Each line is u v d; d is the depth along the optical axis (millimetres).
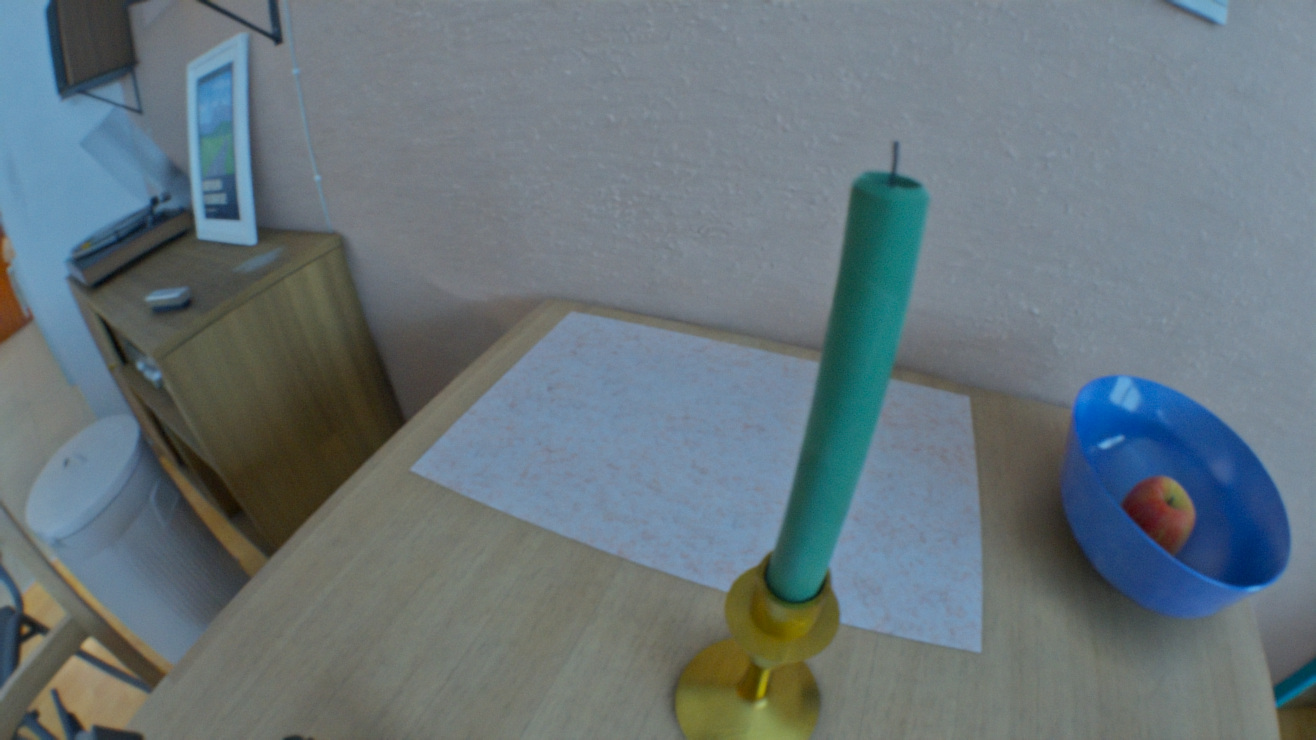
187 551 739
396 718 254
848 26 399
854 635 304
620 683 285
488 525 386
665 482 422
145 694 724
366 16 567
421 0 529
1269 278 303
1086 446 378
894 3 369
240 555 1127
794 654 184
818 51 424
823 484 142
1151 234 364
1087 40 306
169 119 908
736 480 422
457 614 321
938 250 483
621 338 598
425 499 405
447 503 403
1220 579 243
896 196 95
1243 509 258
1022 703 243
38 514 474
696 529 383
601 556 365
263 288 689
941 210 460
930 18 364
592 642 309
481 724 258
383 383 996
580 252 661
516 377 541
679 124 519
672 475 428
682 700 270
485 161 637
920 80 400
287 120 737
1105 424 377
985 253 462
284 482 788
